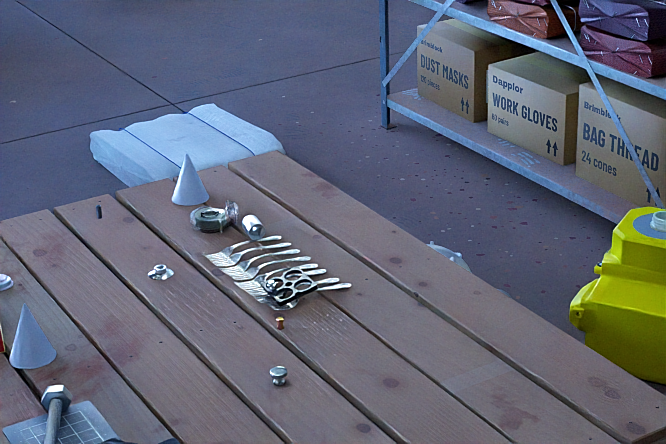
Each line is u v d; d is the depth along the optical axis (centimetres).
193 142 448.4
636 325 314.2
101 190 438.3
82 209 250.0
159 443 177.8
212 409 185.8
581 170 402.6
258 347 201.0
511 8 400.0
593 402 184.0
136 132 458.9
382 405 185.2
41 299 217.5
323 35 588.1
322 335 203.6
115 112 506.6
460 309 209.5
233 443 178.1
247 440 178.6
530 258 382.3
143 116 501.4
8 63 567.8
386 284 218.2
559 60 432.8
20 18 631.5
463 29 461.0
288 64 552.4
